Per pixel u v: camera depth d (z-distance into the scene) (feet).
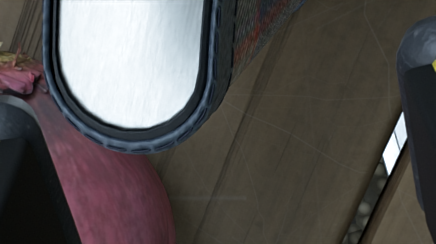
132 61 0.611
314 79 0.917
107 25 0.608
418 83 0.379
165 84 0.610
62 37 0.616
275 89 0.926
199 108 0.607
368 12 0.892
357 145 0.924
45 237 0.406
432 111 0.367
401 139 3.546
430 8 0.881
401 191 0.926
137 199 0.834
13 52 0.874
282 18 0.764
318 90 0.918
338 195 0.939
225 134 0.947
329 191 0.940
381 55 0.899
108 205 0.811
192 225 0.976
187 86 0.608
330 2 0.897
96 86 0.619
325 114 0.923
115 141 0.623
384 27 0.893
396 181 0.929
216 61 0.600
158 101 0.614
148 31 0.604
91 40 0.613
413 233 0.934
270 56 0.920
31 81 0.830
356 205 0.947
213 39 0.595
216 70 0.602
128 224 0.820
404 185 0.924
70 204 0.794
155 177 0.879
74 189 0.800
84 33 0.612
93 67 0.617
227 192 0.960
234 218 0.965
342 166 0.932
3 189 0.382
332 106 0.920
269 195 0.953
